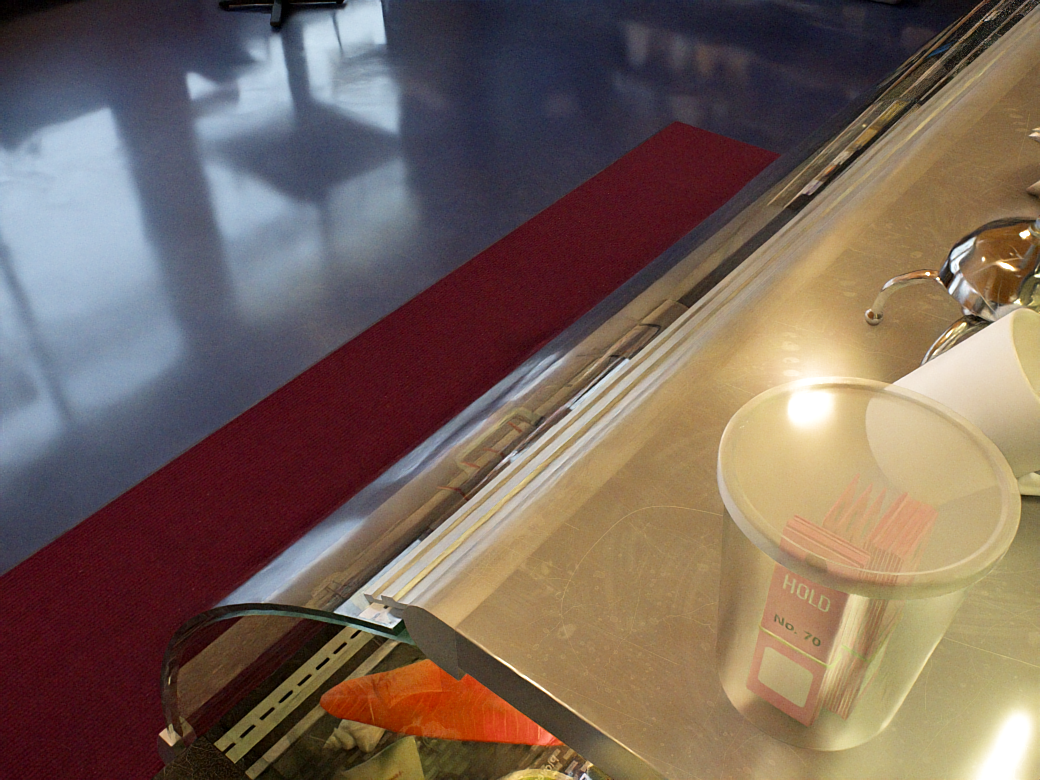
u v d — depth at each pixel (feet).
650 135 12.258
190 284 9.980
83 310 9.670
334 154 11.975
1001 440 1.707
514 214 10.913
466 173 11.599
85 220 10.907
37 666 6.655
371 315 9.564
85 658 6.697
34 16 15.382
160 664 6.657
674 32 14.664
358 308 9.651
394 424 8.387
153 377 8.908
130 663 6.665
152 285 9.973
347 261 10.259
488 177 11.524
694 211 10.882
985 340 1.738
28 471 8.045
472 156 11.904
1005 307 2.036
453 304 9.649
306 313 9.599
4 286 9.986
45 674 6.608
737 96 13.047
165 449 8.219
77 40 14.660
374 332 9.331
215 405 8.620
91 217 10.953
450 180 11.481
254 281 10.008
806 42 14.342
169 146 12.168
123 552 7.379
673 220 10.749
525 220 10.814
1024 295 2.019
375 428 8.352
